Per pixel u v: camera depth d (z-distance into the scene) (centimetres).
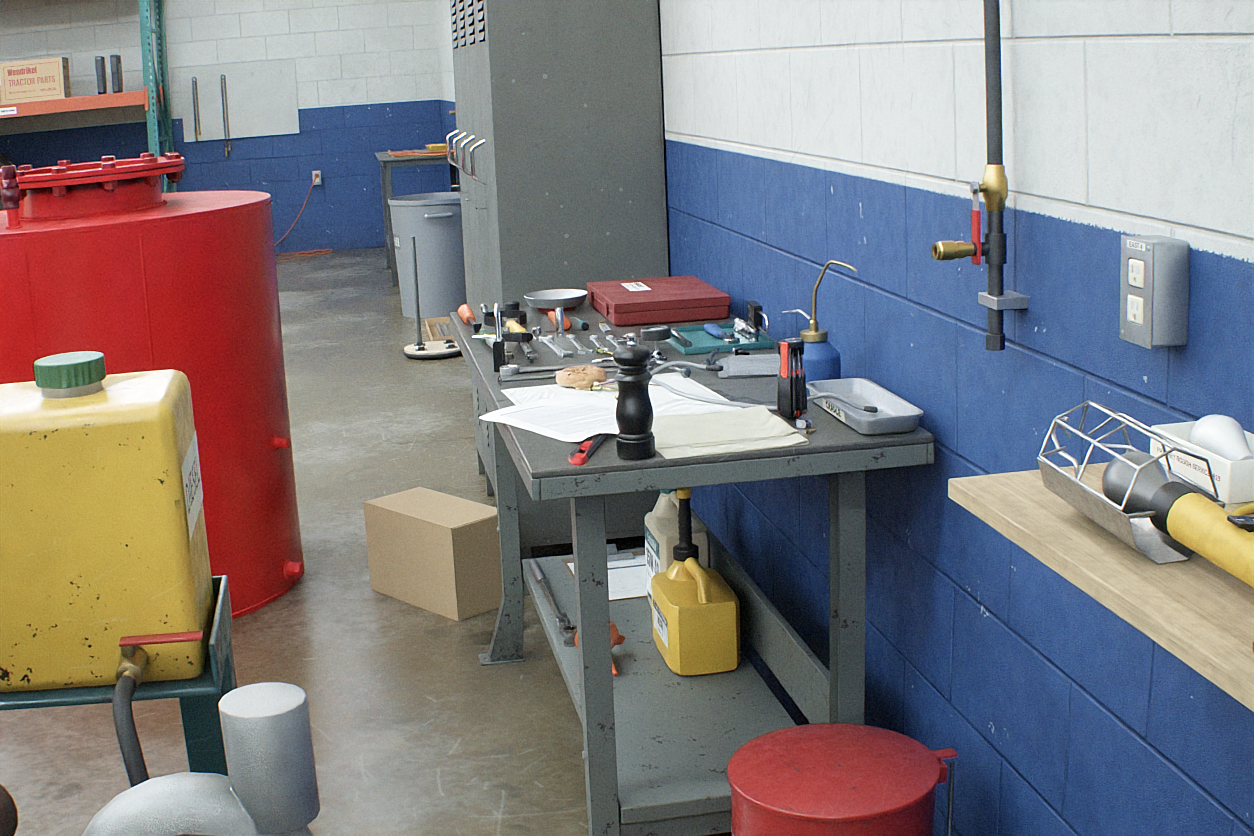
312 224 1256.8
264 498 412.3
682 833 245.9
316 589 426.7
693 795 245.3
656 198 409.6
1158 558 118.5
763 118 312.1
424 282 882.1
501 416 252.1
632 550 372.6
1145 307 156.1
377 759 317.6
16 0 1171.9
